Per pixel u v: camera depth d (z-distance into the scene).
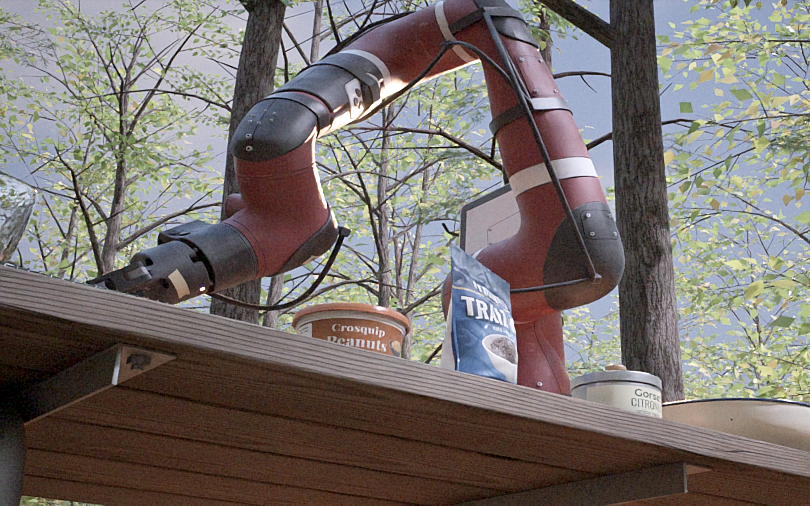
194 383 0.964
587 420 1.105
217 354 0.887
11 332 0.843
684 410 1.352
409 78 1.569
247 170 1.262
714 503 1.447
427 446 1.172
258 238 1.270
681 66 33.773
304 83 1.348
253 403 1.023
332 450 1.197
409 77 1.567
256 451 1.213
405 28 1.543
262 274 1.295
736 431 1.333
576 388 1.233
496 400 1.042
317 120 1.300
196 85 26.029
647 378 1.218
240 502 1.509
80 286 0.833
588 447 1.164
